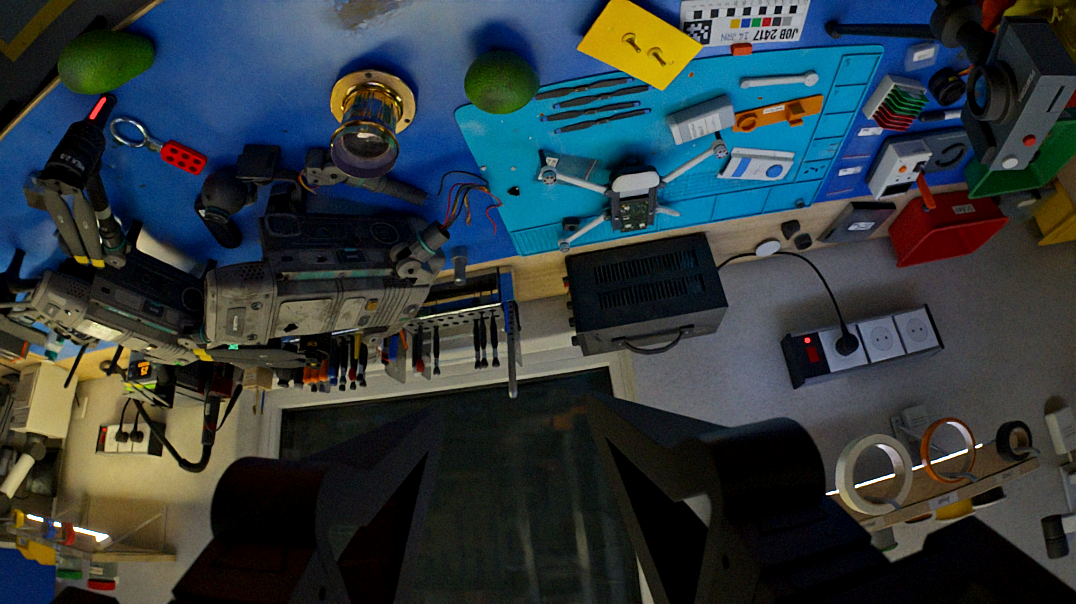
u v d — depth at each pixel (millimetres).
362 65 412
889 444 431
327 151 506
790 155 583
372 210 631
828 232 781
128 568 881
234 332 447
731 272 892
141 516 942
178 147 446
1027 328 668
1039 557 489
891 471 655
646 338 797
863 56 415
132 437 960
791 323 818
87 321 472
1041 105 174
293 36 365
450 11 372
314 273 474
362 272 520
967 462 406
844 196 689
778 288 854
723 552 58
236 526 56
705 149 571
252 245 666
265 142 481
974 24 221
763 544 51
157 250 632
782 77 451
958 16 226
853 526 51
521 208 662
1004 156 224
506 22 389
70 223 362
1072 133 464
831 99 485
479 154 551
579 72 452
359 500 72
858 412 716
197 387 939
